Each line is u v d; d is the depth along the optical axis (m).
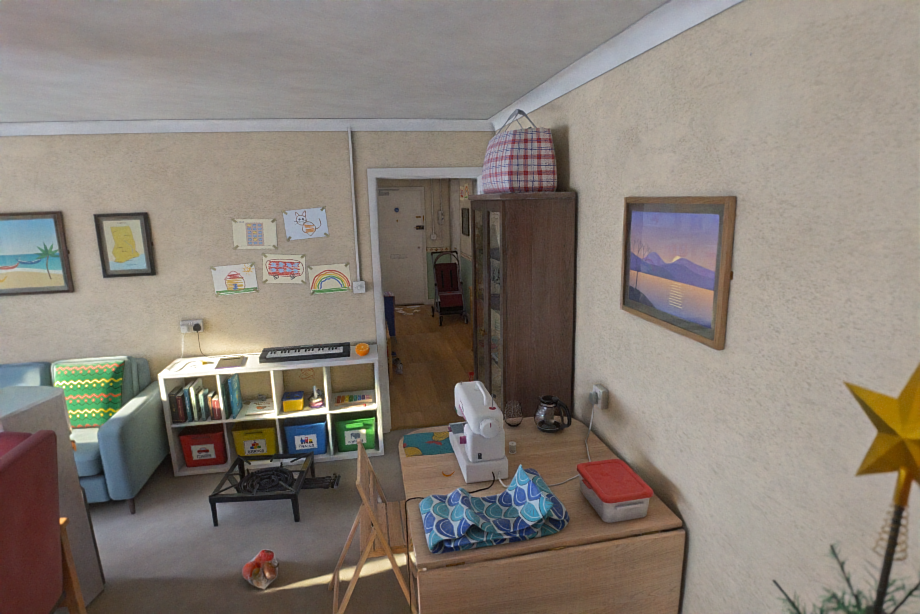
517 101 3.036
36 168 3.291
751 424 1.388
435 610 1.558
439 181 8.823
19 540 1.647
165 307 3.625
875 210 1.003
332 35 1.770
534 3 1.519
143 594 2.409
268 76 2.311
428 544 1.587
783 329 1.259
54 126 3.239
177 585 2.471
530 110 2.999
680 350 1.698
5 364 3.307
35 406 2.075
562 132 2.569
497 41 1.888
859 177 1.032
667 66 1.662
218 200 3.554
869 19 0.981
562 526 1.668
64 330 3.522
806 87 1.142
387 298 6.512
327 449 3.801
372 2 1.483
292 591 2.432
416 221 8.884
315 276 3.785
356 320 3.913
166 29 1.638
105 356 3.610
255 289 3.720
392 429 4.181
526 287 2.466
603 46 1.943
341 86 2.564
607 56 2.002
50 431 1.825
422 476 2.035
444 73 2.355
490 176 2.622
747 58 1.313
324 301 3.837
